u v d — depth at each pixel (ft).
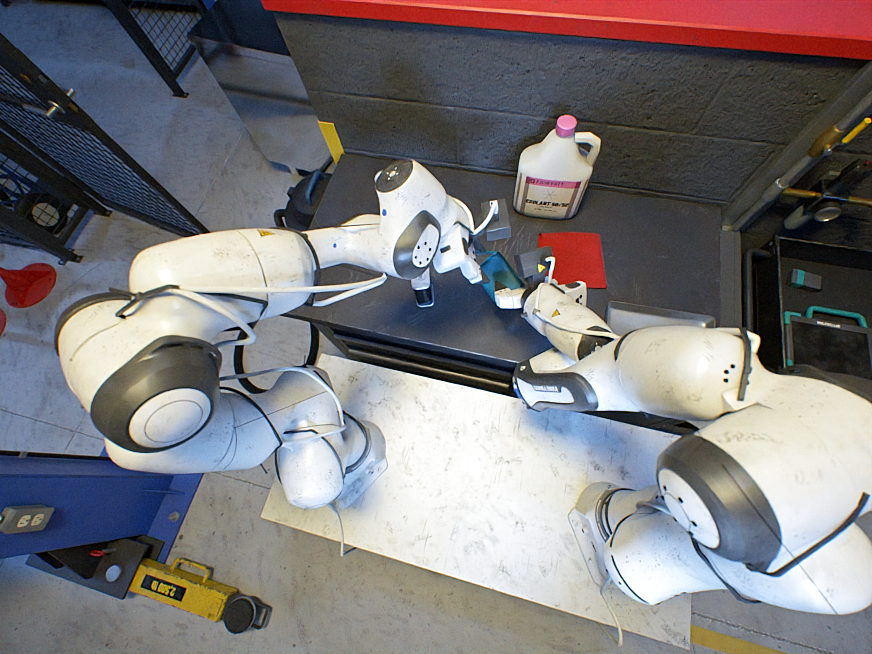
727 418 1.148
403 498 3.139
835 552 1.063
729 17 2.429
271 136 6.868
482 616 5.103
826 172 3.150
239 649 5.172
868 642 4.719
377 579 5.344
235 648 5.179
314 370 2.312
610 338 2.021
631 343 1.516
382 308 3.530
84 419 6.496
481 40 2.864
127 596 5.497
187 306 1.259
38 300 7.396
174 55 9.802
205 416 1.293
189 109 9.041
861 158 2.977
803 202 3.462
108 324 1.265
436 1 2.704
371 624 5.162
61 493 4.386
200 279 1.265
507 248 3.658
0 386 6.832
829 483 0.947
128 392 1.108
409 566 5.371
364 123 3.862
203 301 1.233
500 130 3.546
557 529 2.979
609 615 2.762
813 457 0.967
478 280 2.537
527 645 4.957
